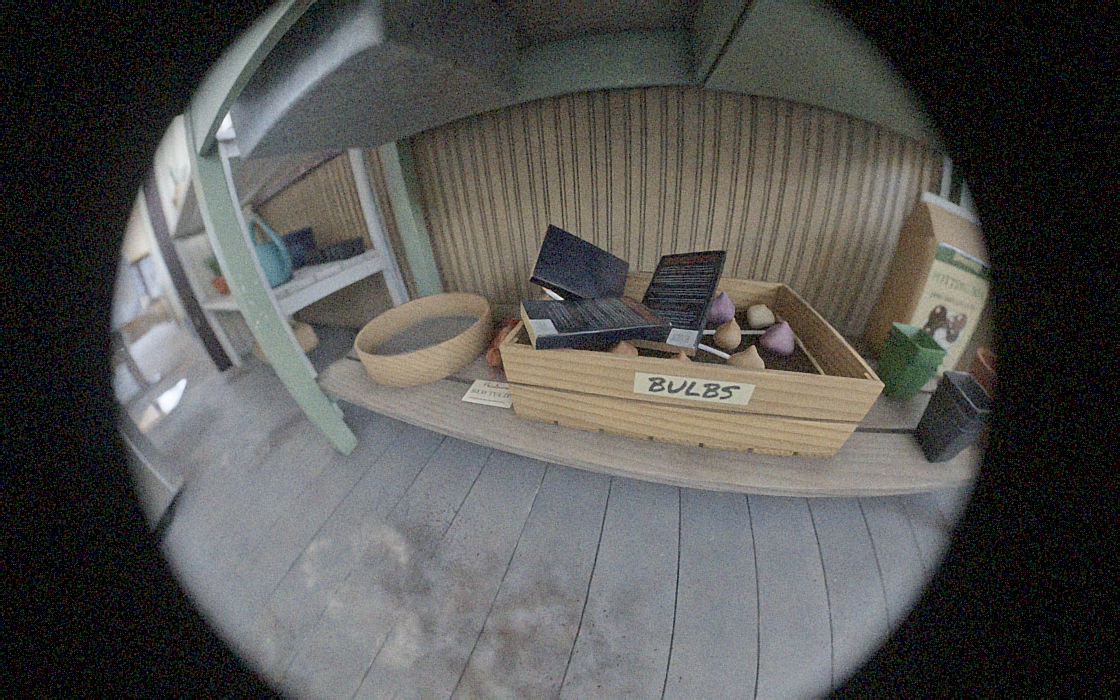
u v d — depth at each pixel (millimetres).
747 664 196
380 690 188
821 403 227
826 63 160
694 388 270
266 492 454
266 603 247
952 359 267
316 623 252
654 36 338
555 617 303
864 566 237
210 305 698
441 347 464
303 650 203
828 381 213
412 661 237
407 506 464
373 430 642
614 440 343
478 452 575
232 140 285
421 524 433
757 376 239
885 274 444
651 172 547
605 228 654
